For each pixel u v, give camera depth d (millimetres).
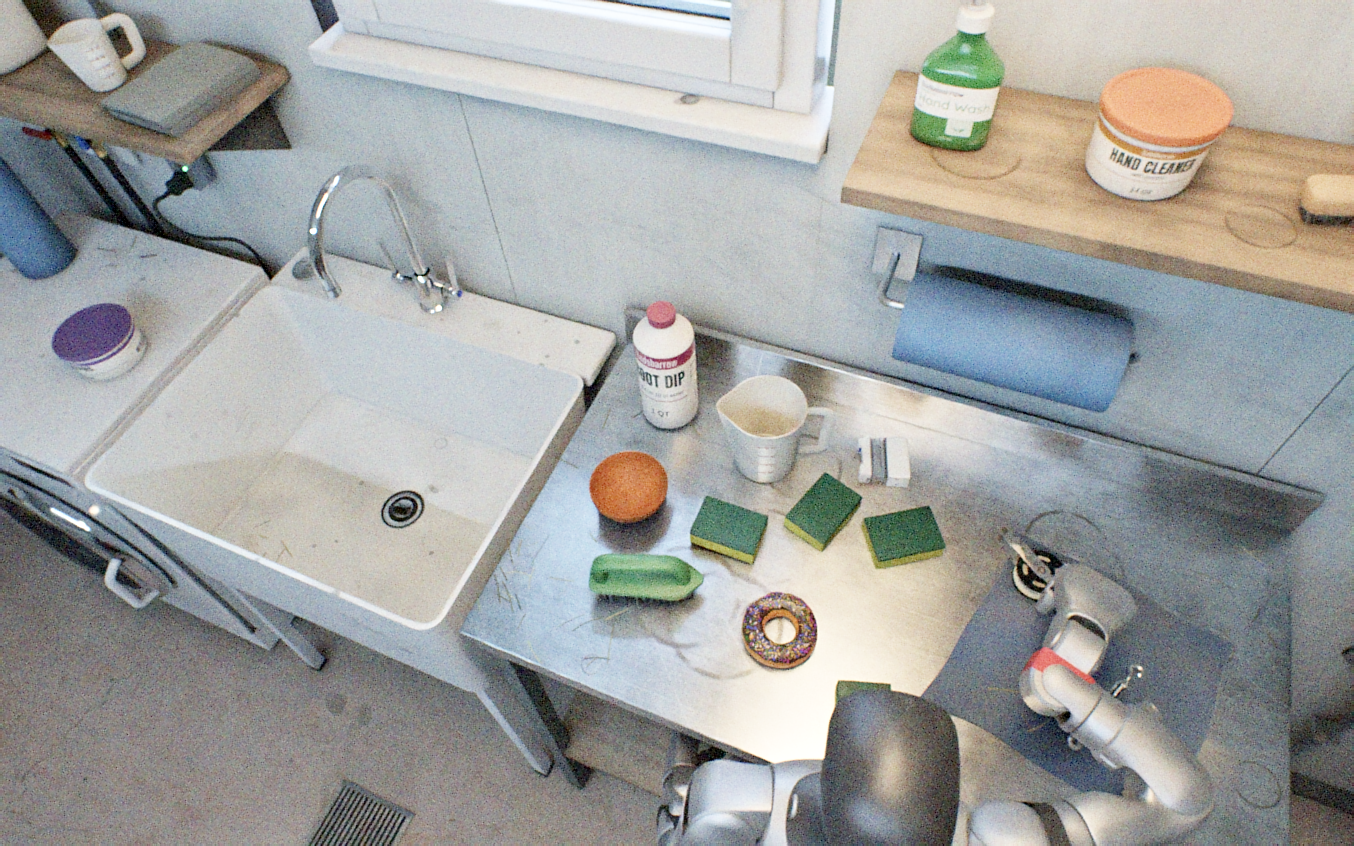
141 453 1496
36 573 2355
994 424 1287
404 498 1716
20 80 1373
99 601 2289
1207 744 1048
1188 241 753
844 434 1362
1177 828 813
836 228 1154
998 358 1014
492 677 1494
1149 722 852
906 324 1041
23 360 1656
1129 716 853
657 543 1266
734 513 1251
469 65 1193
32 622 2264
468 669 1391
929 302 1033
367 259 1686
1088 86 878
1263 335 1016
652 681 1142
